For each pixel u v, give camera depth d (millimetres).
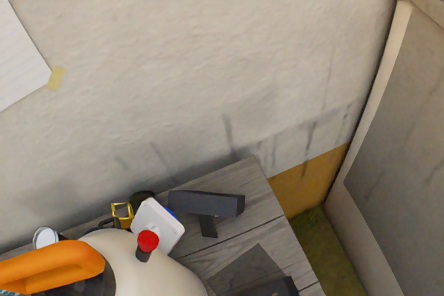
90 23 340
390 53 580
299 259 578
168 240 514
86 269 223
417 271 737
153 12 368
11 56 311
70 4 304
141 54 417
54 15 304
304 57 557
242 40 470
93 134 504
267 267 579
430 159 573
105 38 369
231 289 563
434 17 389
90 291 251
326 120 793
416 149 616
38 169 508
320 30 510
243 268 584
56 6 296
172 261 420
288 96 641
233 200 528
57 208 636
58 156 507
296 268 569
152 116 532
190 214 659
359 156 919
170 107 532
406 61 539
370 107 754
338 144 958
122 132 532
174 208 544
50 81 376
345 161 1034
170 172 702
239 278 574
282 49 519
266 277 568
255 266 583
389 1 498
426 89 512
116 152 569
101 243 316
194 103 548
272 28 470
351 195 1080
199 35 431
